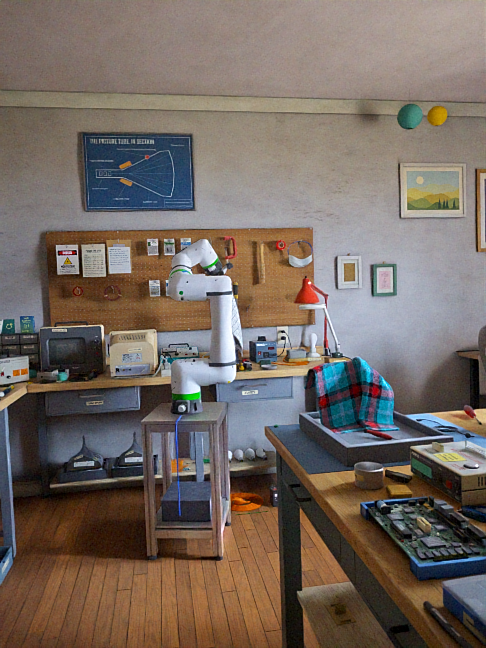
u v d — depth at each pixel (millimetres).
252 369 2803
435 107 3218
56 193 3089
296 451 1376
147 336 2806
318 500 1102
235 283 3214
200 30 2380
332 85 3069
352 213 3396
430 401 3552
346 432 1422
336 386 1468
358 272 3399
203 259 2722
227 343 2385
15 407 3110
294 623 1624
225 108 3220
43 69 2719
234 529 2587
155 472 2972
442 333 3542
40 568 2276
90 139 3098
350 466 1236
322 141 3340
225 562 2269
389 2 2206
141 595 2040
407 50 2655
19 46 2467
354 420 1488
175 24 2320
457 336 3562
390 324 3477
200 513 2351
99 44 2476
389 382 3496
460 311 3556
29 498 3098
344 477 1176
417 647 746
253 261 3276
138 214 3173
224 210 3258
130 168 3144
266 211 3302
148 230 3161
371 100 3316
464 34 2509
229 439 3334
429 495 1056
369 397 1463
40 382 2587
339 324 3418
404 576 761
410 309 3496
